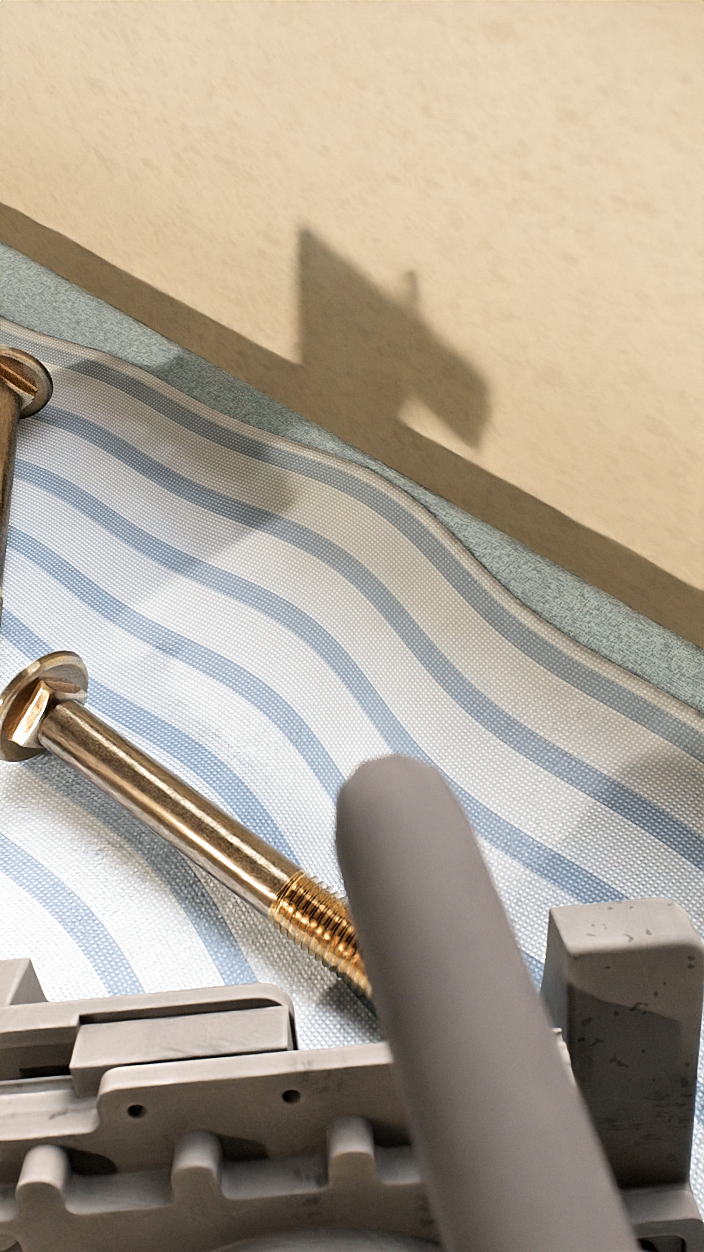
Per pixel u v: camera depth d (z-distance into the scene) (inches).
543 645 14.16
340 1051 5.35
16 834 13.29
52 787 13.63
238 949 12.18
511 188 14.13
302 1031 11.58
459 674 14.04
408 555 15.26
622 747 13.18
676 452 15.28
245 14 15.41
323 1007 11.71
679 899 12.03
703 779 12.83
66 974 12.19
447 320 16.85
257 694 14.16
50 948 12.39
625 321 14.30
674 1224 6.51
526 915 12.09
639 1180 6.70
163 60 17.44
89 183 21.81
